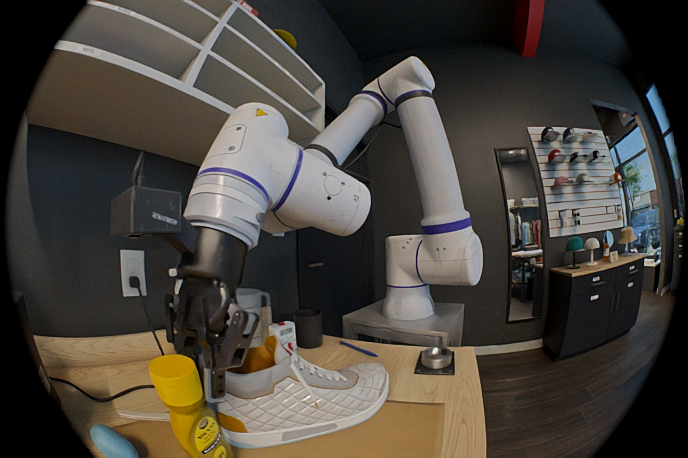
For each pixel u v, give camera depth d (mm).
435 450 147
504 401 747
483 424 166
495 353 1381
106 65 89
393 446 172
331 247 1405
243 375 181
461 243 527
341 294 1476
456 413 214
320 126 649
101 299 234
